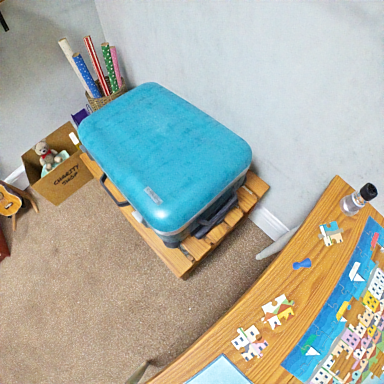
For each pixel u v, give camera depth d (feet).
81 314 2.944
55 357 2.542
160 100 2.181
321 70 1.225
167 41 2.248
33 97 3.099
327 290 0.991
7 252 3.341
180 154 1.805
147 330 2.854
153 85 2.307
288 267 1.074
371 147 1.265
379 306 0.886
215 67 2.027
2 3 1.576
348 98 1.196
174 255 2.088
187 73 2.436
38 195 4.041
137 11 2.170
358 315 0.885
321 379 0.741
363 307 0.912
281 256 1.106
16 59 2.394
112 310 2.997
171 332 2.839
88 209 3.855
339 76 1.145
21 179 3.912
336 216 1.199
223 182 1.725
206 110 2.693
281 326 0.926
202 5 1.527
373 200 1.503
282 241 2.225
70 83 3.498
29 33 2.258
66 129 3.918
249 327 0.931
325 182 1.891
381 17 0.649
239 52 1.669
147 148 1.850
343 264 1.051
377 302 0.900
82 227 3.683
